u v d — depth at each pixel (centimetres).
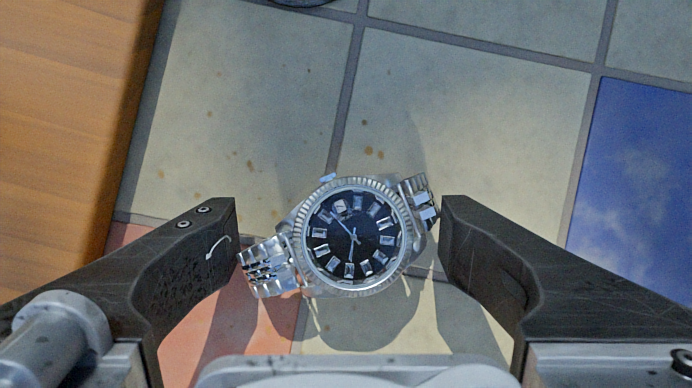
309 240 13.6
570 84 18.4
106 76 15.9
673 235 18.7
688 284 18.8
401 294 18.3
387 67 18.1
